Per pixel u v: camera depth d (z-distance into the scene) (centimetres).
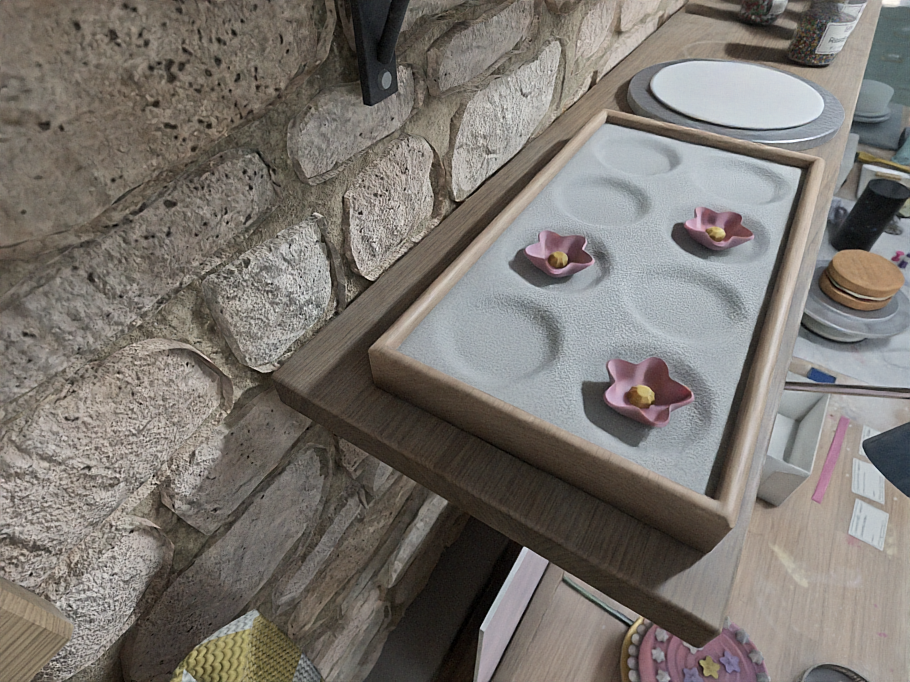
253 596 41.0
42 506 21.5
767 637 84.3
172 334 25.2
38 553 22.0
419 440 26.1
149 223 21.0
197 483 29.1
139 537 27.5
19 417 20.1
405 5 23.5
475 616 86.6
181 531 30.7
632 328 28.3
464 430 26.3
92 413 21.9
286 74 23.5
